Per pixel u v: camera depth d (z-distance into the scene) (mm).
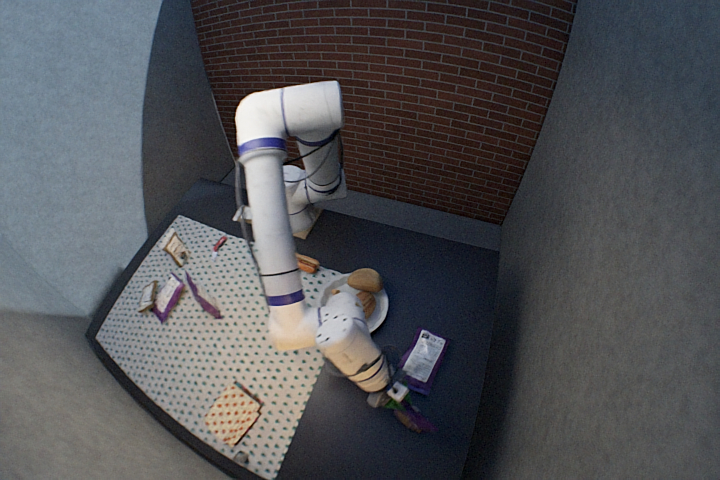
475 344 1011
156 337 920
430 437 770
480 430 1276
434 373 905
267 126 637
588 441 458
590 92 995
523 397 977
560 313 951
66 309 953
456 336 1037
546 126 1650
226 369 888
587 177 978
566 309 912
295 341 638
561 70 1406
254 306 1090
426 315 1100
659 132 514
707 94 305
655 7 430
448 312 1109
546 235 1343
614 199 745
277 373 907
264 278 647
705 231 323
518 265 1713
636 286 538
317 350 985
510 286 1762
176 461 508
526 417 865
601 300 694
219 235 1336
